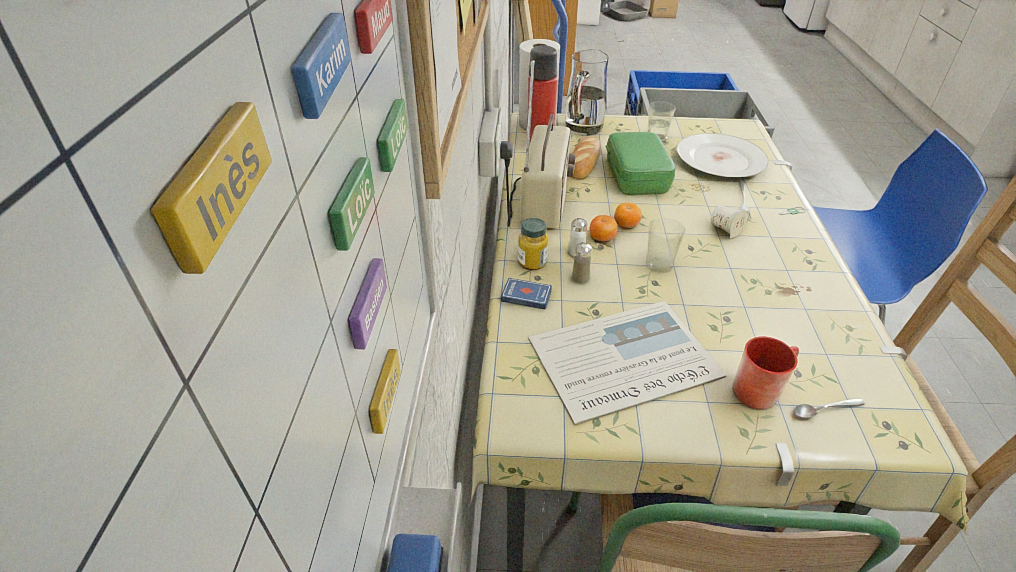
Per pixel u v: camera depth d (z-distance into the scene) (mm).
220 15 186
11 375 114
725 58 4245
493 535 1573
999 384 1966
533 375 1033
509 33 2211
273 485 239
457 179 875
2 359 112
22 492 117
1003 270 1187
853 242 1816
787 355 961
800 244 1324
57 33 122
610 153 1548
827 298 1188
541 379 1026
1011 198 1166
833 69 4113
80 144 130
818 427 952
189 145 172
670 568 1061
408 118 469
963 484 905
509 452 919
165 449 166
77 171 129
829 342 1095
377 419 383
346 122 316
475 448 926
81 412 133
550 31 3468
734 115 2175
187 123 171
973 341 2119
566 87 3684
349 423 341
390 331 434
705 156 1615
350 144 324
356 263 344
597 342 1087
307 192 265
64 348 128
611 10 4936
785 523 731
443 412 814
